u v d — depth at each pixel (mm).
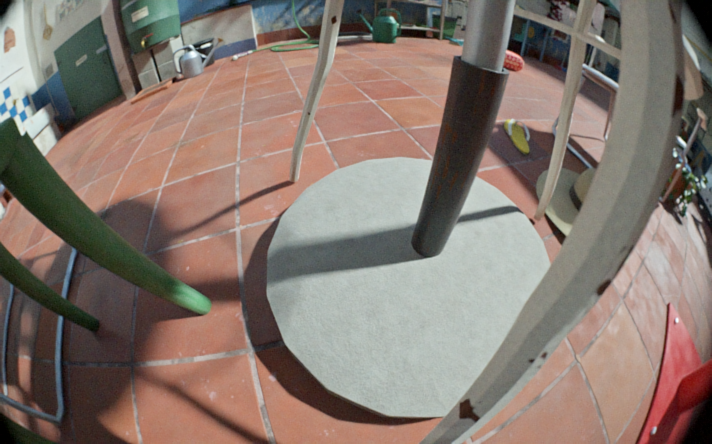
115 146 835
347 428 250
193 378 280
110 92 1739
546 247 428
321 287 318
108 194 582
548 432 195
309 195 440
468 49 153
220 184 573
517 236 364
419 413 219
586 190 427
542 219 480
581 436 163
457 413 92
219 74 1411
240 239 460
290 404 271
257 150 667
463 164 221
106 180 641
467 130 194
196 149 702
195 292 330
